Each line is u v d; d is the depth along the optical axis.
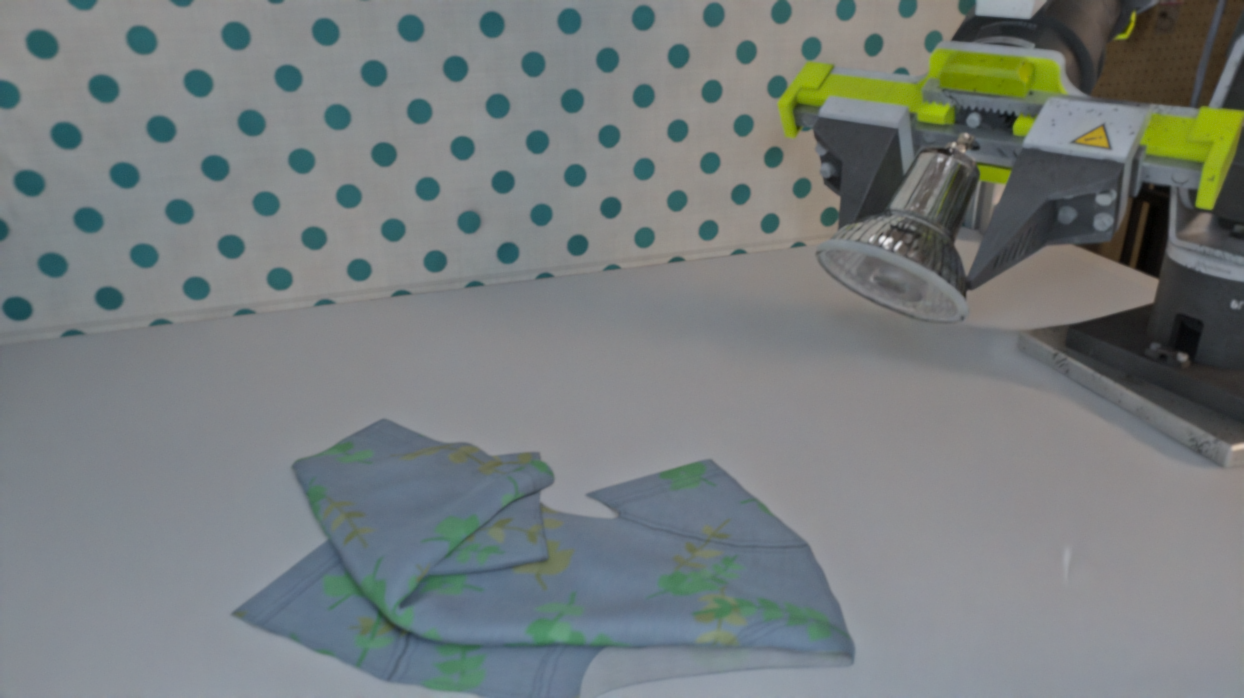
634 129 0.833
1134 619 0.432
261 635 0.430
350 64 0.738
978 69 0.383
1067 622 0.431
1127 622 0.430
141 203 0.730
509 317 0.776
